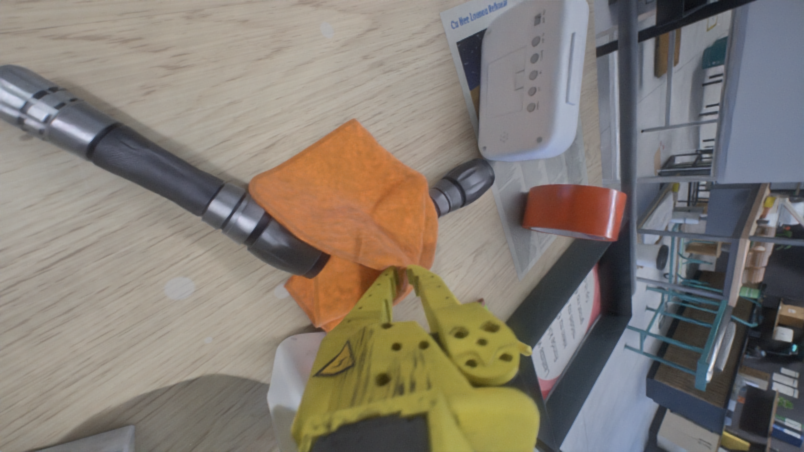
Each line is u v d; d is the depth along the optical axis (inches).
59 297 5.24
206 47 5.94
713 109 191.86
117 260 5.62
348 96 7.89
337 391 2.94
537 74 8.76
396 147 9.07
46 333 5.21
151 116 5.60
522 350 9.12
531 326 13.62
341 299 7.95
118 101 5.31
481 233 12.32
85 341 5.52
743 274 94.97
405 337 3.18
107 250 5.51
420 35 8.99
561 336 18.52
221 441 7.26
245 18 6.26
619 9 15.76
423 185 8.13
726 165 66.72
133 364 6.00
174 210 6.02
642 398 196.10
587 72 15.75
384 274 5.69
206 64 5.98
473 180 9.34
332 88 7.60
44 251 5.05
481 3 10.30
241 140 6.54
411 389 2.59
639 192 127.00
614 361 143.15
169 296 6.18
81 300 5.41
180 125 5.87
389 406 2.04
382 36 8.23
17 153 4.73
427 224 8.52
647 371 193.03
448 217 10.96
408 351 3.00
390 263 5.57
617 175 85.71
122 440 5.68
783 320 266.77
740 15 55.32
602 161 98.29
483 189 9.70
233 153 6.49
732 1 20.38
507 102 9.72
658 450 225.80
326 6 7.21
